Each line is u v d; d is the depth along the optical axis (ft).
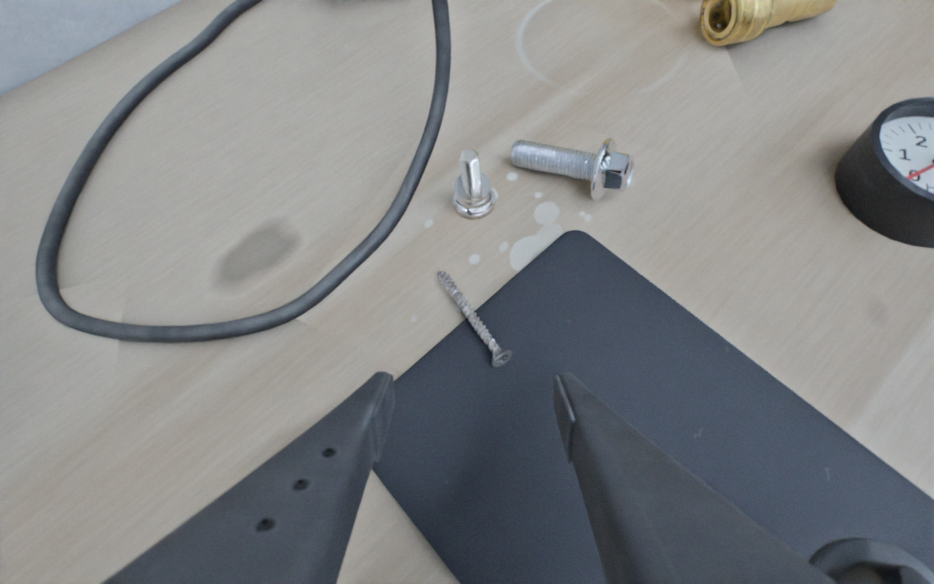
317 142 0.790
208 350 0.633
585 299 0.614
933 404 0.539
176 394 0.608
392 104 0.818
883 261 0.622
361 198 0.730
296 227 0.714
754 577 0.225
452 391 0.572
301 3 0.967
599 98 0.790
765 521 0.488
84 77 0.910
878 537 0.475
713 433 0.530
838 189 0.673
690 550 0.240
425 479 0.529
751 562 0.233
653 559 0.236
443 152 0.761
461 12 0.918
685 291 0.623
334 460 0.310
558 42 0.859
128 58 0.926
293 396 0.596
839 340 0.580
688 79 0.795
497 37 0.877
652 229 0.669
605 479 0.296
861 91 0.756
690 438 0.529
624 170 0.634
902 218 0.606
